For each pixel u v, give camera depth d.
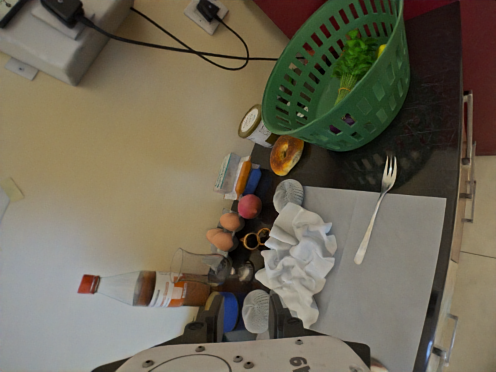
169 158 0.447
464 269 0.809
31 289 0.272
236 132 0.571
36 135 0.276
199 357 0.067
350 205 0.319
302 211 0.338
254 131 0.471
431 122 0.280
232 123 0.560
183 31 0.441
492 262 0.750
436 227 0.229
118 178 0.373
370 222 0.282
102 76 0.339
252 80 0.597
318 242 0.299
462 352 0.696
